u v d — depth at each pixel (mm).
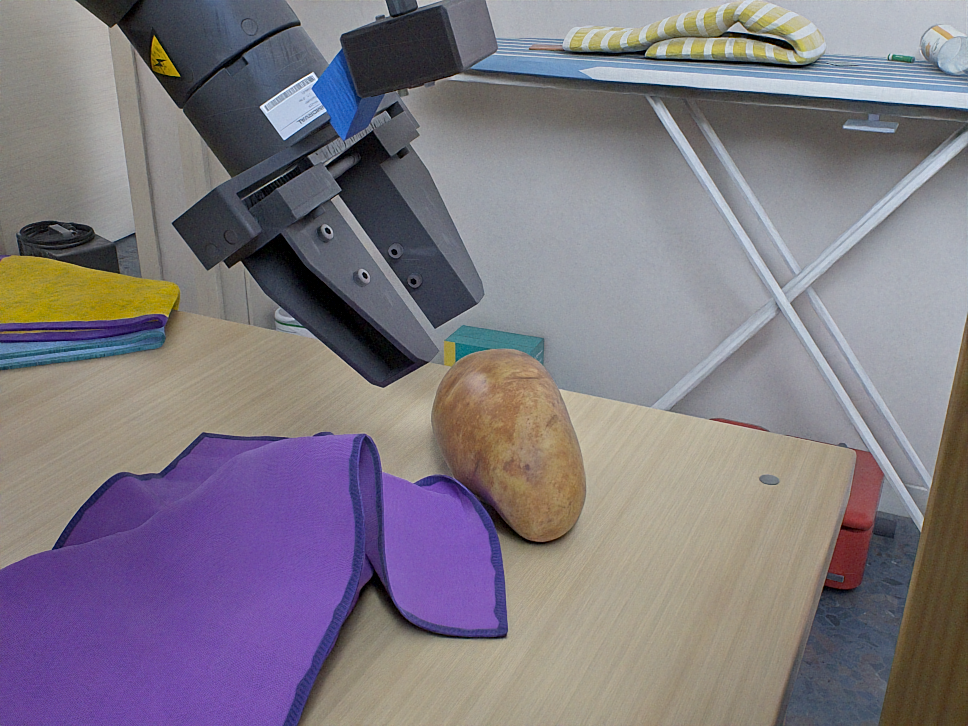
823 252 1696
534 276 2169
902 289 1837
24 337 569
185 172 2267
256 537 357
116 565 350
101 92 3464
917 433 1922
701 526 408
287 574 339
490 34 366
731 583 373
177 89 371
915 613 286
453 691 320
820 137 1805
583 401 513
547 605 361
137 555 359
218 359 561
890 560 1849
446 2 339
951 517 271
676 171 1946
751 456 461
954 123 1699
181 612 334
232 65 364
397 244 426
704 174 1613
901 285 1836
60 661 300
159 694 300
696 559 387
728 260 1965
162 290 618
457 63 338
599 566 383
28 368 549
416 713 311
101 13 362
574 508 385
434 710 313
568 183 2055
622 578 376
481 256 2210
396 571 365
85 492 431
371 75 350
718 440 475
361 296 364
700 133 1898
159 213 2590
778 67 1515
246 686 308
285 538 349
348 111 368
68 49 3288
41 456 459
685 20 1524
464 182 2161
